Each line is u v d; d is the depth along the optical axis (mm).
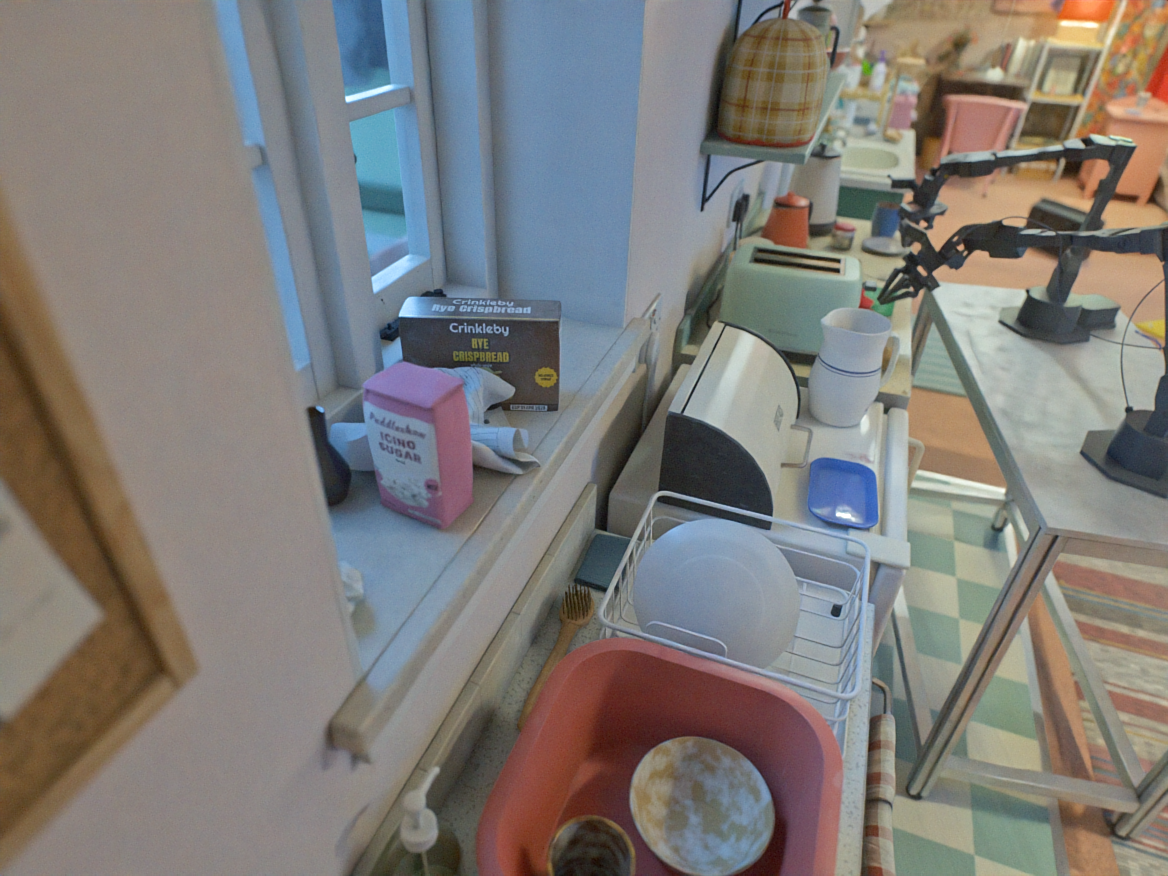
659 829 788
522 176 1082
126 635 358
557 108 1011
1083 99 5847
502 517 777
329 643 551
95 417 309
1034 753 1808
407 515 776
